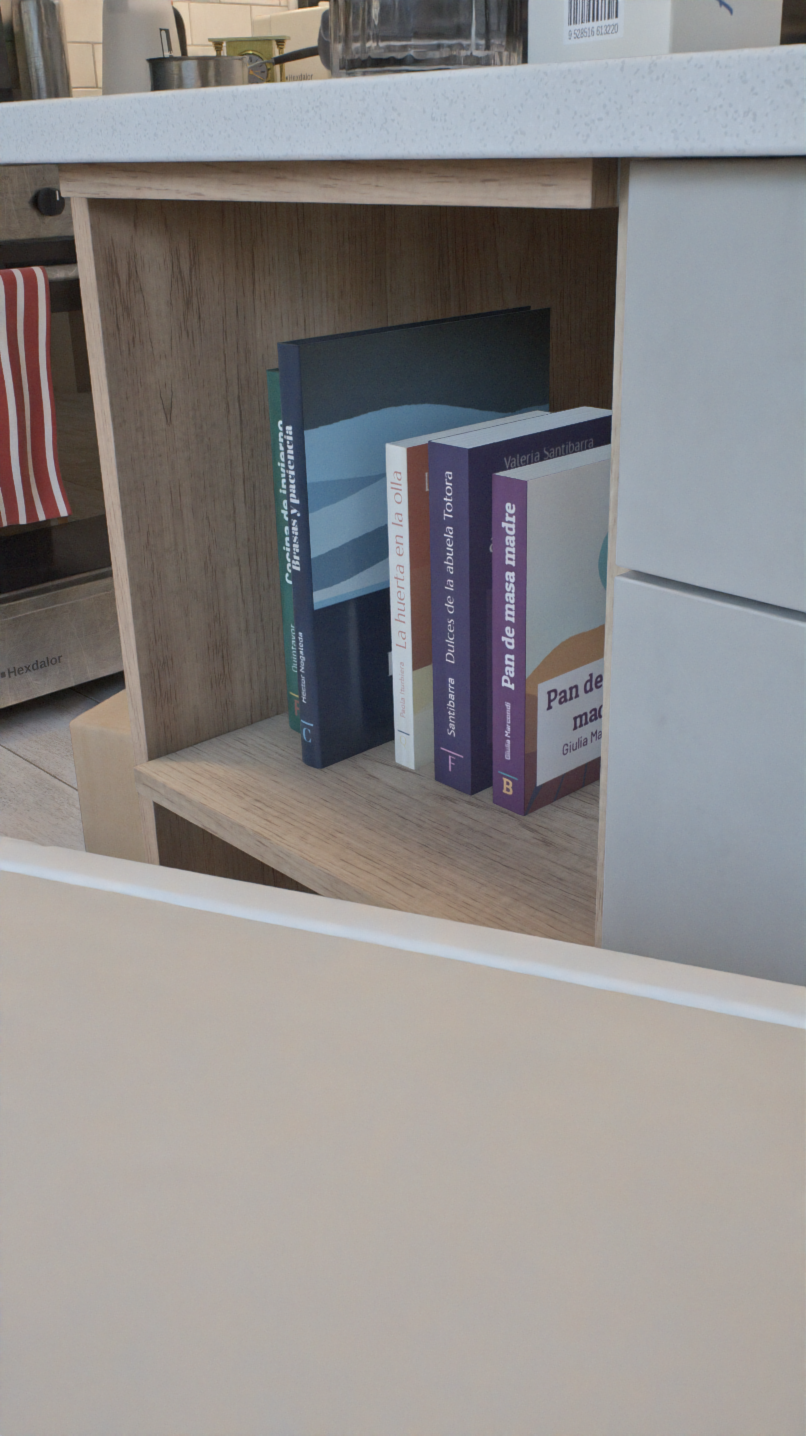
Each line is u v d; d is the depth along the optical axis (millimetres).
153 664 878
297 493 810
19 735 2205
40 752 2141
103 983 225
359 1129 179
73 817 1931
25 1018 208
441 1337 136
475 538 777
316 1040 207
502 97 478
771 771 503
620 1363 133
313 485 809
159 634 875
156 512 849
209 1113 181
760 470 470
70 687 2396
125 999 218
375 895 729
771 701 494
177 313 821
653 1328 140
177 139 619
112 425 811
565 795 832
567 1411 126
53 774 2066
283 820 812
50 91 2430
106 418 812
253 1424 121
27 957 234
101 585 2163
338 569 841
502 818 807
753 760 507
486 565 789
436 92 499
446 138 502
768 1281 150
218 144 598
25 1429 118
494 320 876
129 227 784
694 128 427
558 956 250
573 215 1034
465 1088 194
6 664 2123
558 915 706
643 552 518
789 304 444
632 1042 216
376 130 527
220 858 963
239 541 899
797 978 522
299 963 241
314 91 545
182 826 931
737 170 444
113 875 281
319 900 274
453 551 785
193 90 602
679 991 237
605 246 1069
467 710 816
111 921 257
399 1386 128
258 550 912
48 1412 121
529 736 792
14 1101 180
